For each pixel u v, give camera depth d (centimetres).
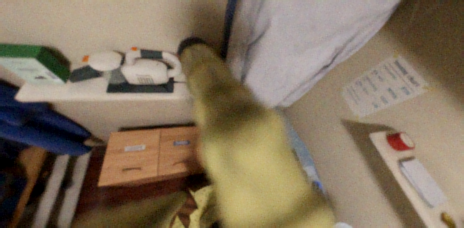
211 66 19.6
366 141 74.5
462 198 48.4
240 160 9.5
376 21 42.5
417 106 57.1
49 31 44.5
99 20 44.4
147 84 55.4
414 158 55.3
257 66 48.3
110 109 86.7
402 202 62.5
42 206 92.6
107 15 43.6
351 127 81.3
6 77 55.4
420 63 55.9
